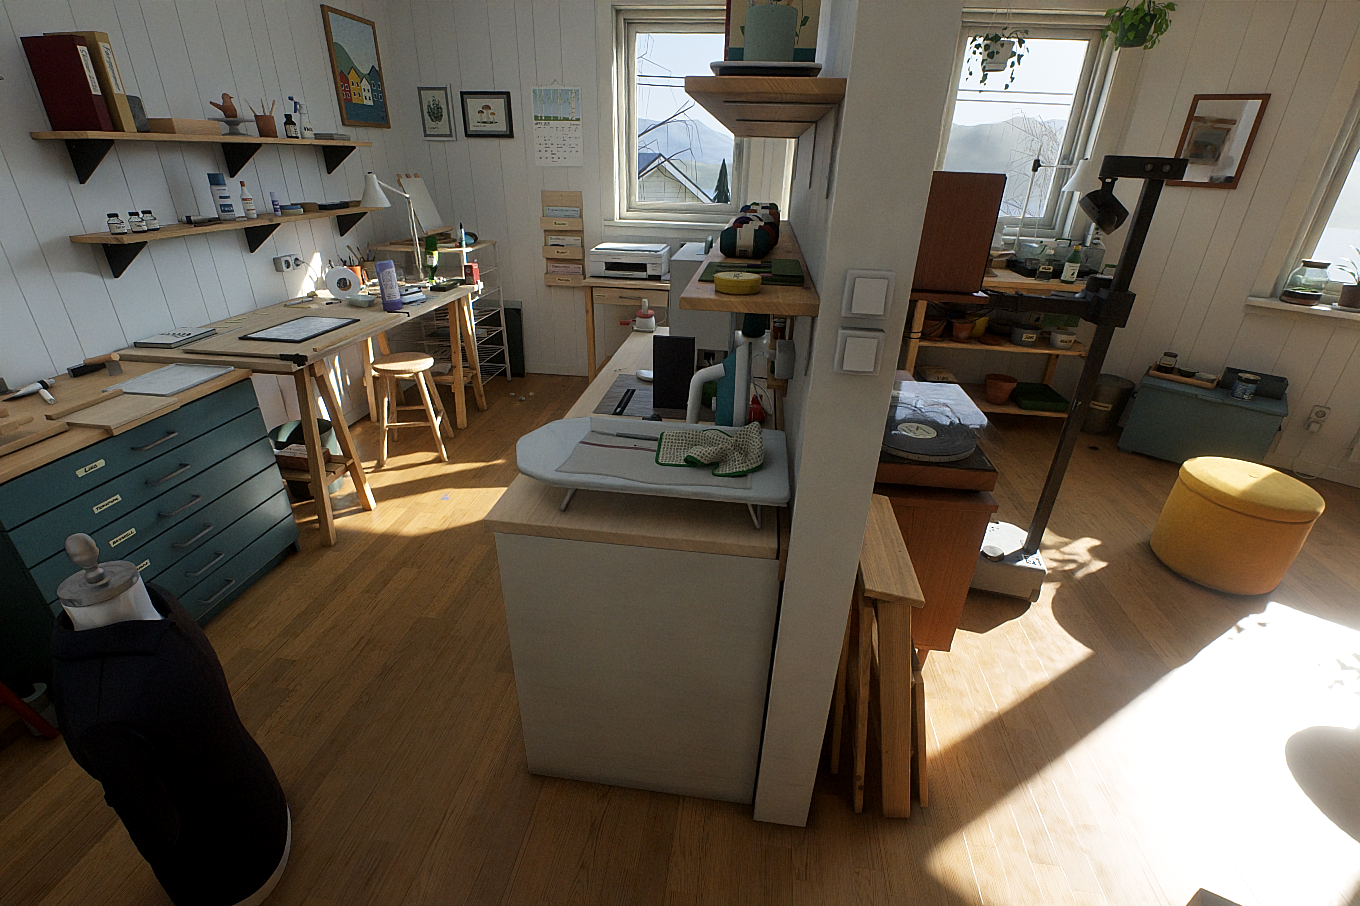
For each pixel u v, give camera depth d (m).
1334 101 2.566
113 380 1.807
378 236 3.411
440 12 3.271
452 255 3.876
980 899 1.217
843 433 0.914
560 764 1.421
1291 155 2.720
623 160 3.560
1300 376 2.941
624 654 1.232
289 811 1.346
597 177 3.552
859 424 0.904
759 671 1.204
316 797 1.379
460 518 2.475
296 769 1.441
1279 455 3.086
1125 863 1.283
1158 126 3.010
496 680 1.713
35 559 1.354
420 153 3.619
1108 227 1.506
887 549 1.208
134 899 1.166
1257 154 2.797
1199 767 1.498
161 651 0.967
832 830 1.345
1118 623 1.986
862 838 1.329
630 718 1.316
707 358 1.938
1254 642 1.912
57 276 1.823
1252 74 2.721
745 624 1.154
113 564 0.967
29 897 1.156
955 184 1.168
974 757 1.520
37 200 1.749
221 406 1.832
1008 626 1.965
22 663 1.509
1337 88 2.547
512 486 1.238
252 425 1.957
